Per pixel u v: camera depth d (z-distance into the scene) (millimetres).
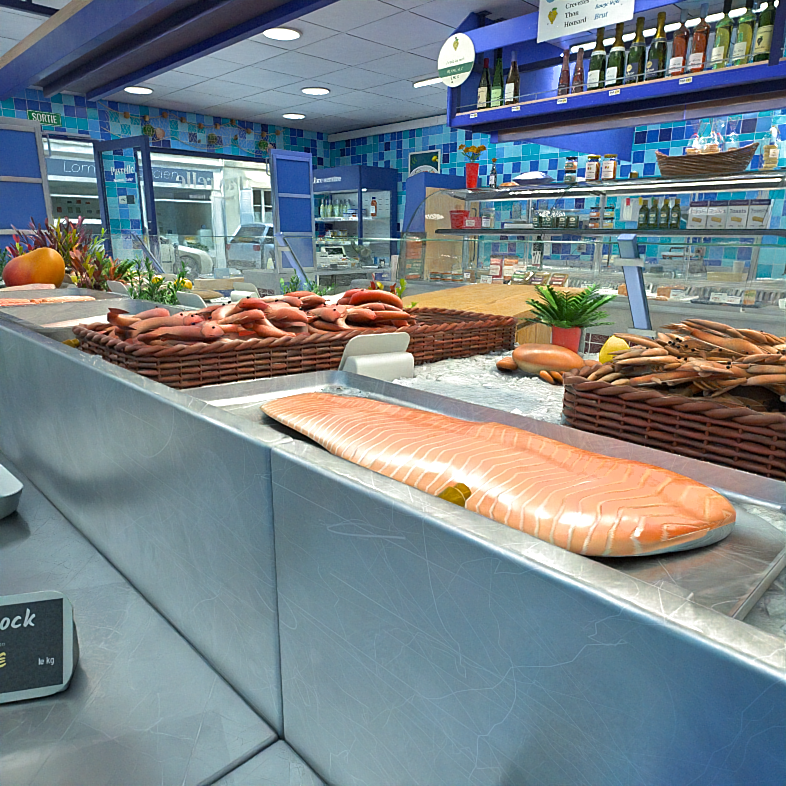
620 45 2969
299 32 4042
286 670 357
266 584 356
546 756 222
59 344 613
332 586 305
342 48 4423
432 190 6066
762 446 438
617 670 194
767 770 165
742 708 167
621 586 198
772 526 380
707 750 177
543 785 226
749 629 177
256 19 1940
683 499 360
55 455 652
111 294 1275
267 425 554
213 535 397
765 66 2509
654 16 3732
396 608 271
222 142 7154
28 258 1456
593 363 831
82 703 399
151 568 495
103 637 465
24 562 569
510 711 231
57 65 2196
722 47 2651
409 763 285
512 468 394
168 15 1933
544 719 220
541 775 226
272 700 377
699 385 483
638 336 548
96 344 689
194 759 358
